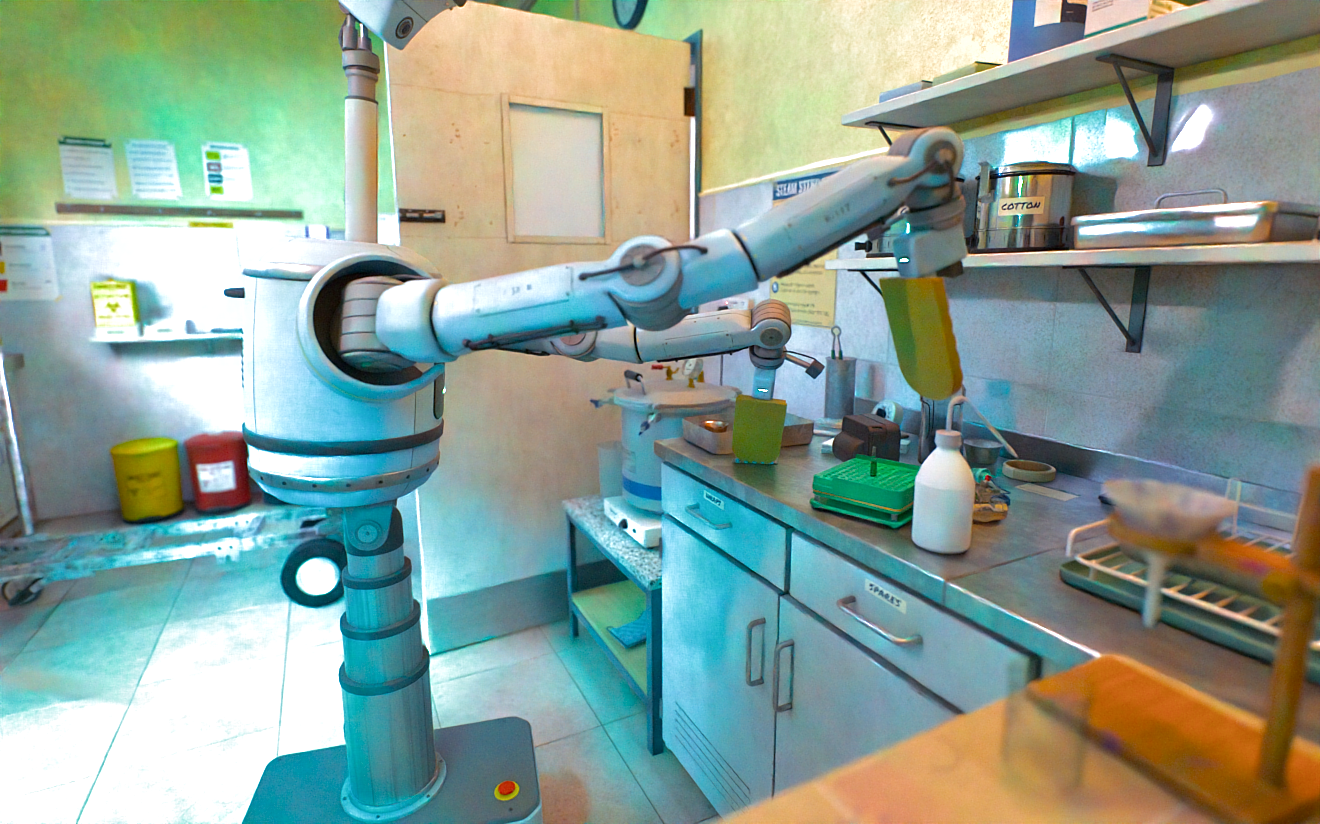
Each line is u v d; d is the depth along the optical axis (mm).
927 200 788
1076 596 772
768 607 1168
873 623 892
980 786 462
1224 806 426
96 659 2164
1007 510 993
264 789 1294
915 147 764
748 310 1200
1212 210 855
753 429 1270
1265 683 606
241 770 1669
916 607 863
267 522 2727
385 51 1853
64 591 2639
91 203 3339
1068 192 1101
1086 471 1203
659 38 2234
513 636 2280
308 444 1015
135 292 3419
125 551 2352
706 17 2236
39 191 3246
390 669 1201
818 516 1034
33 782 1635
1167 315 1081
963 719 531
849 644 986
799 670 1102
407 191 1919
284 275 984
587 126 2174
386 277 917
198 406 3664
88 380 3433
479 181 2014
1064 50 996
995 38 1319
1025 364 1308
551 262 2164
